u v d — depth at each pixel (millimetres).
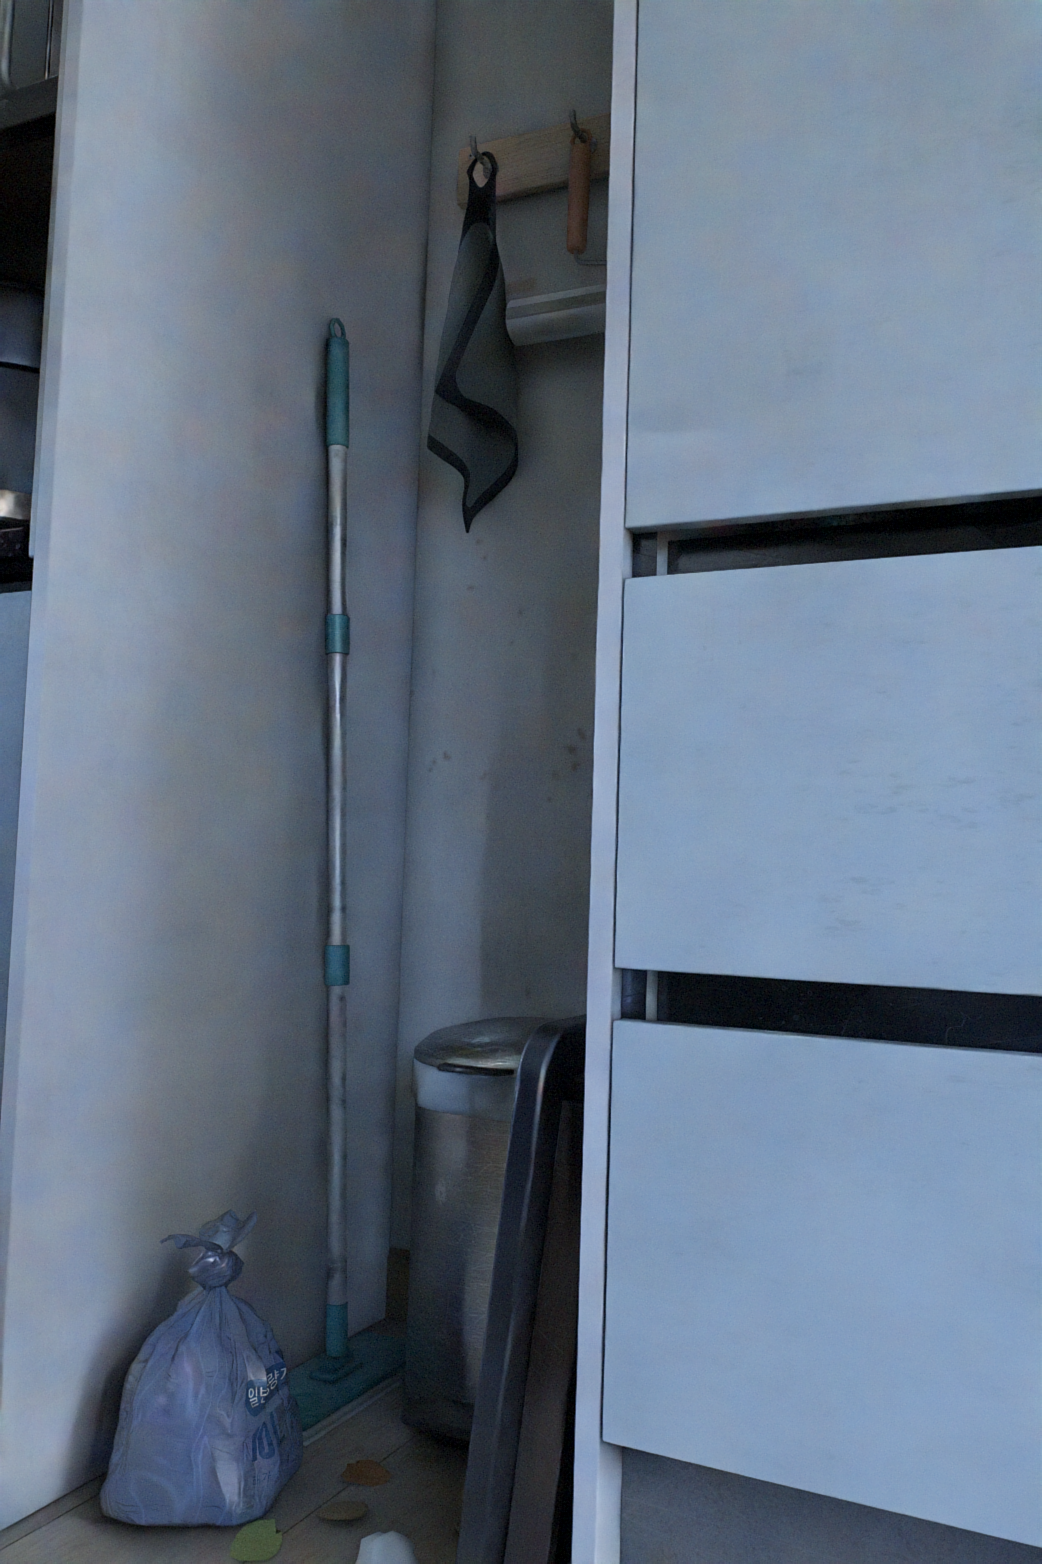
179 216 1250
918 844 786
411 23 1646
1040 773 758
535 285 1607
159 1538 1047
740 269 868
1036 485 772
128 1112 1183
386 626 1586
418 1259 1292
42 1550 1023
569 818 1528
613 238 913
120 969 1175
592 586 1539
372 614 1558
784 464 843
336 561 1435
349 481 1514
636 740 874
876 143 832
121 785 1177
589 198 1582
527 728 1562
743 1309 811
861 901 798
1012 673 769
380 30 1579
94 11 1150
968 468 790
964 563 787
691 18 899
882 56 835
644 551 904
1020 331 783
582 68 1602
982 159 801
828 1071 799
